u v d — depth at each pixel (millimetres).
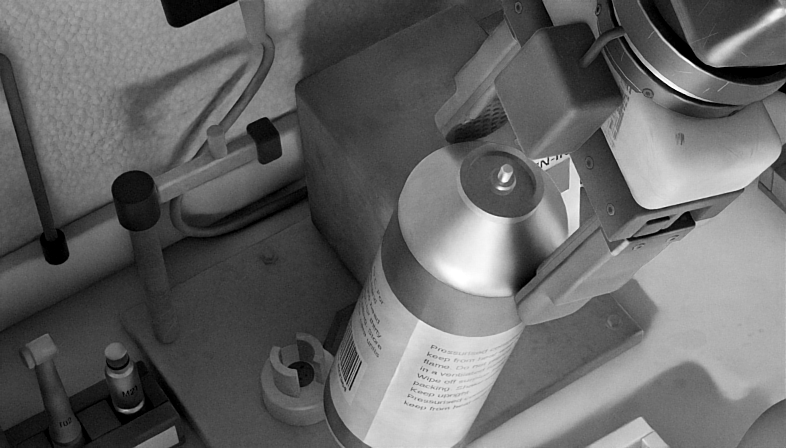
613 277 726
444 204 745
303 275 1270
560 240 761
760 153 669
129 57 1200
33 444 1155
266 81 1288
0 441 1116
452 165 755
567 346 1234
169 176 1151
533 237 749
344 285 1265
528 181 755
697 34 625
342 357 839
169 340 1229
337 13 1291
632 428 1171
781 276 1288
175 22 1193
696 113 657
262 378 1193
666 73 640
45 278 1243
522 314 743
